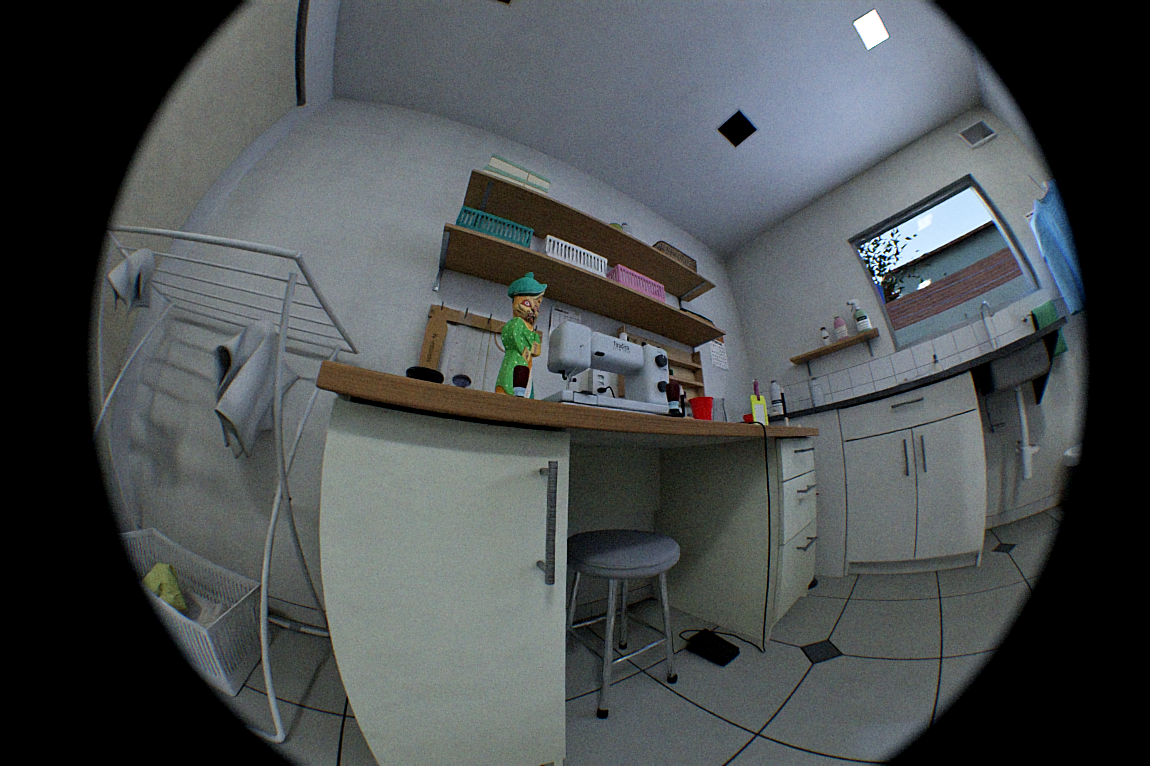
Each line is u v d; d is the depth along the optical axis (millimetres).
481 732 147
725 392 1705
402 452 263
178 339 279
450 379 870
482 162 1220
